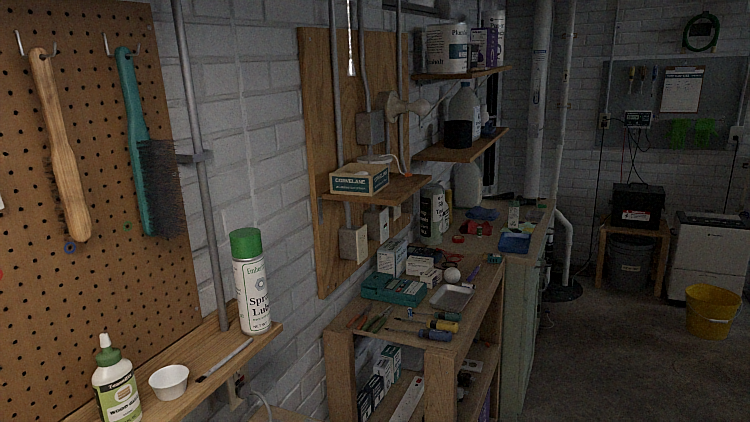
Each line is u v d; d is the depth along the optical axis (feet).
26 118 2.197
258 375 4.118
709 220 10.462
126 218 2.709
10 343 2.228
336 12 4.723
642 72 11.230
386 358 6.086
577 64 11.910
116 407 2.507
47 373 2.395
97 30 2.459
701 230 10.337
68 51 2.338
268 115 3.905
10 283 2.202
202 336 3.362
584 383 8.668
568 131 12.433
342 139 4.929
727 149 11.123
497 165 13.327
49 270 2.353
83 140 2.444
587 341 9.890
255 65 3.706
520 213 8.577
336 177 4.424
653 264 12.272
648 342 9.795
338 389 5.120
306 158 4.477
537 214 8.435
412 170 7.113
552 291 11.973
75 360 2.519
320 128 4.520
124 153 2.659
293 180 4.317
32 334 2.311
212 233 3.260
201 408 3.524
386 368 5.912
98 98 2.495
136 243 2.784
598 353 9.495
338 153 4.822
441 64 6.502
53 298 2.384
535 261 6.685
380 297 5.478
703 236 10.355
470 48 7.386
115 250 2.666
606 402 8.194
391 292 5.399
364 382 6.223
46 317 2.363
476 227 7.885
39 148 2.259
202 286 3.433
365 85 5.129
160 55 2.913
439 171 8.352
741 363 9.082
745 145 11.042
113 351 2.496
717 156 11.301
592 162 12.416
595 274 12.769
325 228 4.783
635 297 11.543
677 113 11.267
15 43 2.131
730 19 10.497
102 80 2.506
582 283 12.311
